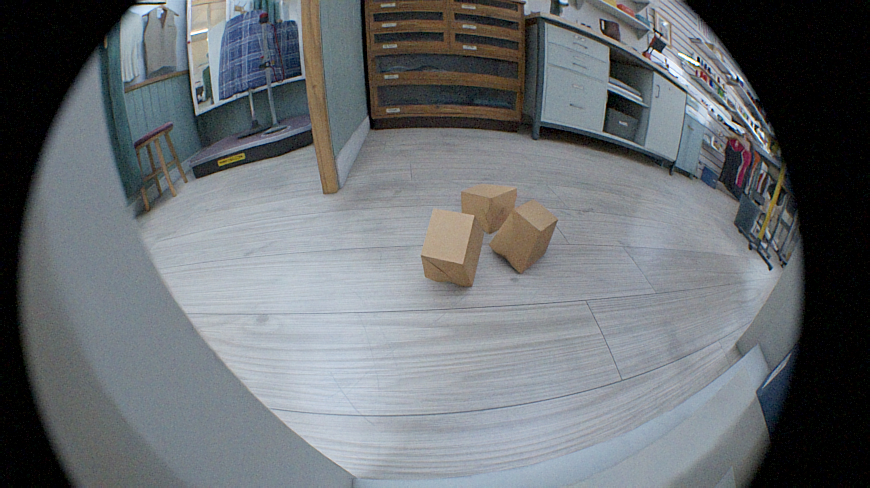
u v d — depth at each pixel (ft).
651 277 1.700
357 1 2.711
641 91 3.467
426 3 2.968
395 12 3.125
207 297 1.689
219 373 0.229
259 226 2.359
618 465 0.335
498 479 0.668
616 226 2.254
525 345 1.365
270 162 3.951
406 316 1.541
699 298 1.478
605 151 4.763
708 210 3.218
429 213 2.342
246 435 0.254
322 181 2.632
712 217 2.965
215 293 1.717
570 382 1.180
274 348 1.390
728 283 1.578
